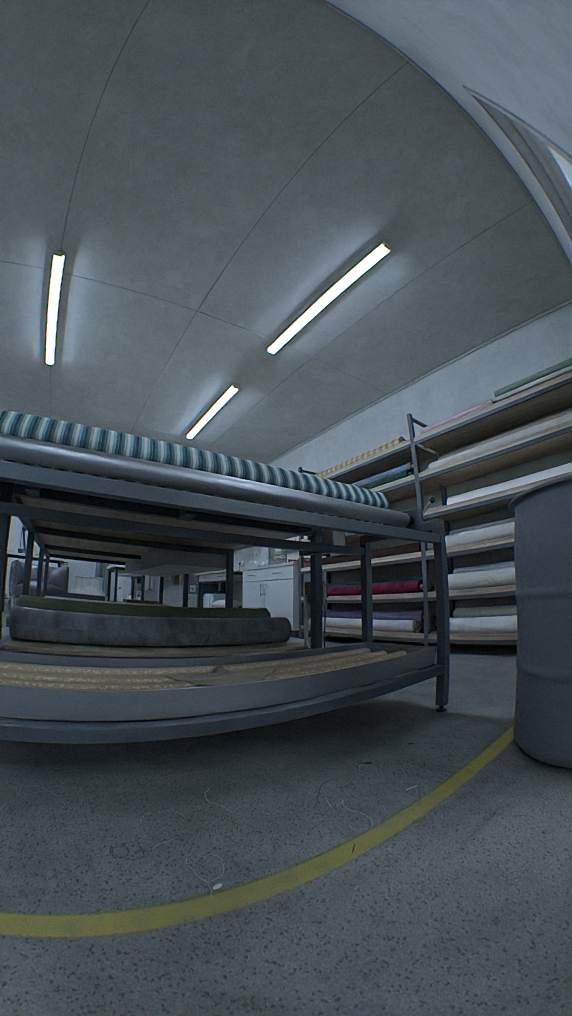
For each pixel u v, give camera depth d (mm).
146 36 542
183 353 3164
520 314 2319
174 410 4235
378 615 3096
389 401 3808
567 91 134
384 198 1573
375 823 507
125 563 4110
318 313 2658
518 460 2356
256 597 4751
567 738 517
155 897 287
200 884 334
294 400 4036
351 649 1480
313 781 716
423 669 1151
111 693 630
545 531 709
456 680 1572
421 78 757
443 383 3185
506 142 759
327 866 387
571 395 1926
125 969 133
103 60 618
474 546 2297
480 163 1174
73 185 1350
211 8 438
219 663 1151
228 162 1380
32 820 394
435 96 843
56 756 688
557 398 1998
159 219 1735
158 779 684
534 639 697
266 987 135
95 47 525
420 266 2069
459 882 284
